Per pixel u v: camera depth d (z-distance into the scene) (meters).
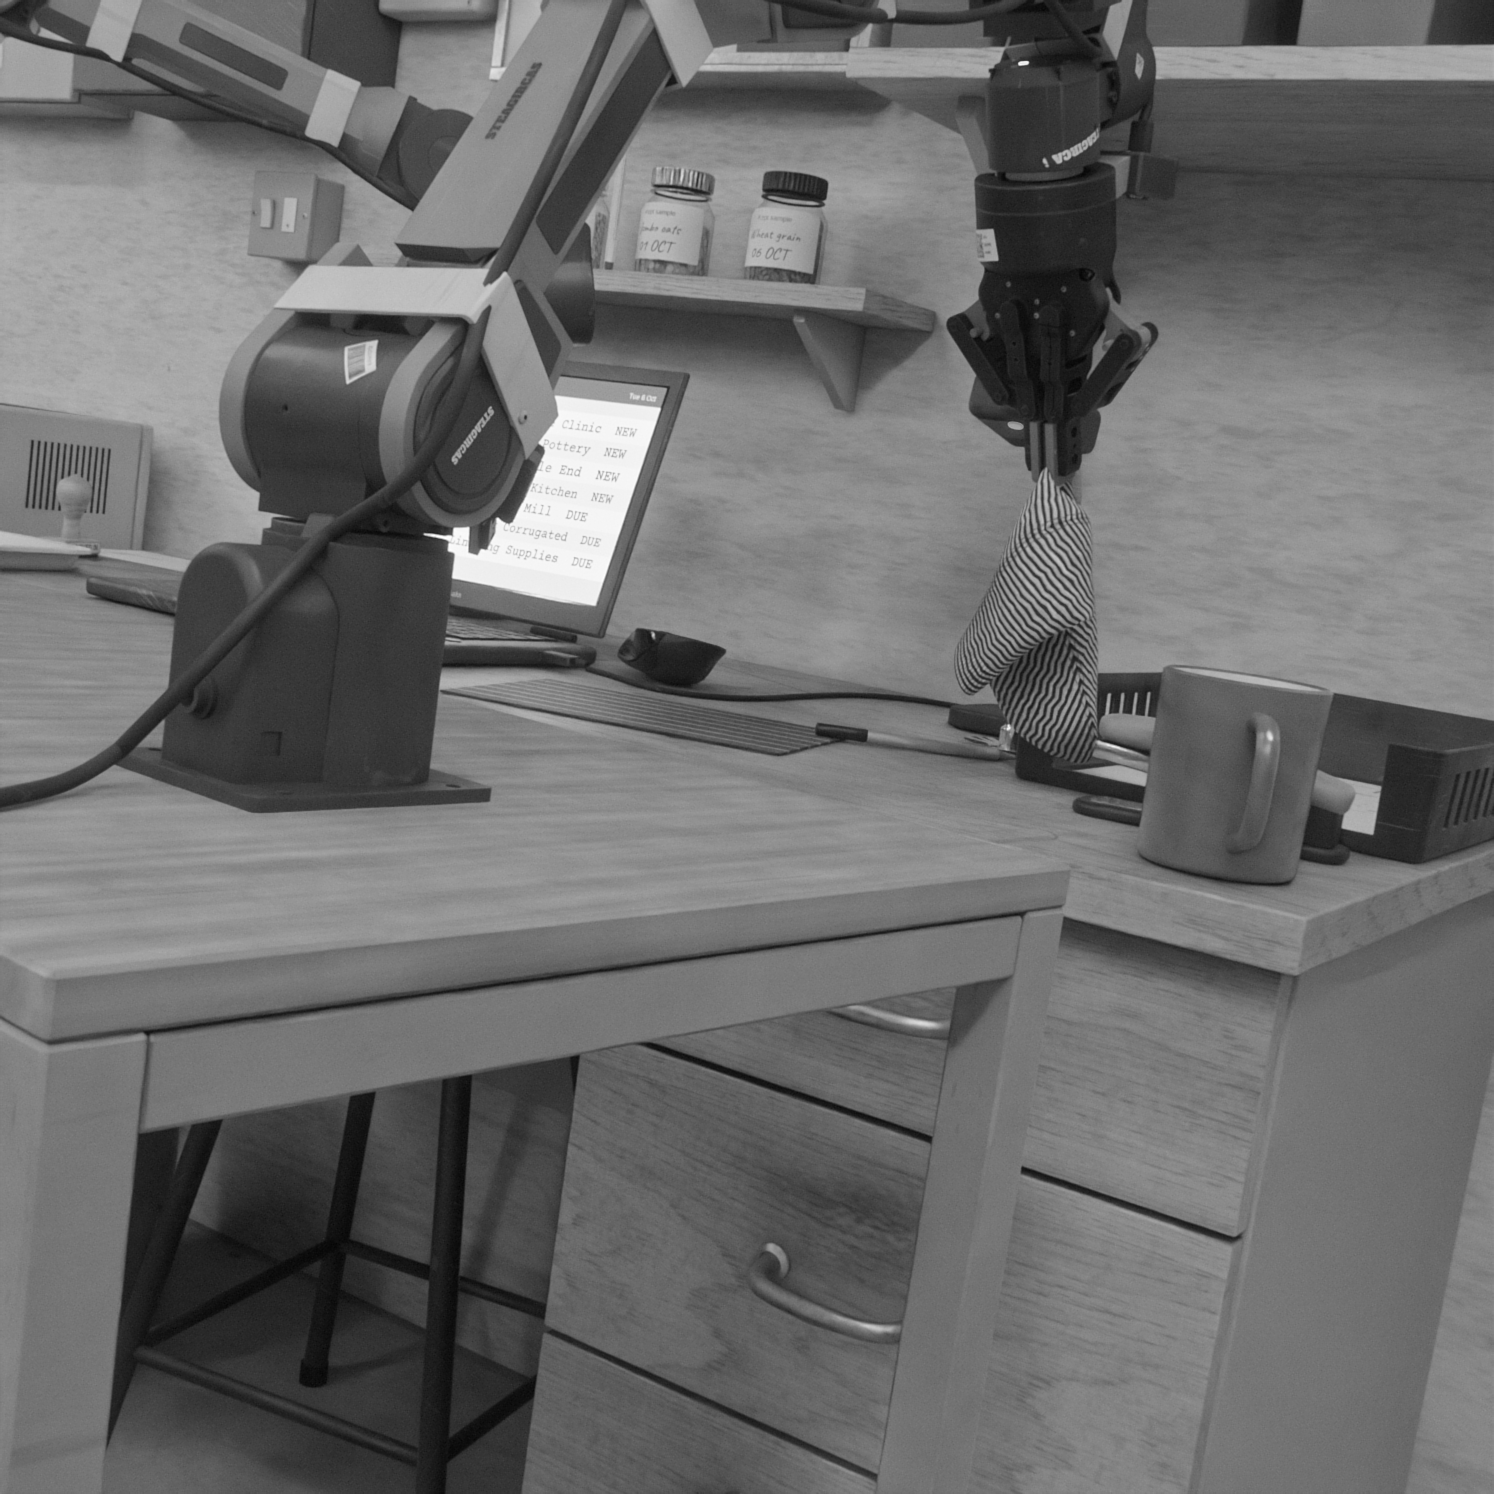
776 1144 1.066
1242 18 1.184
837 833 0.704
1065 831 1.020
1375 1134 1.118
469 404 0.624
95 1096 0.418
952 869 0.665
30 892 0.465
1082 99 1.008
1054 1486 0.982
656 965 0.550
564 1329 1.153
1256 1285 0.966
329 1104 2.057
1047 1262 0.979
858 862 0.654
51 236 2.248
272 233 1.986
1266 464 1.481
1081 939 0.962
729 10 0.723
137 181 2.164
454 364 0.614
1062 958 0.968
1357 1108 1.070
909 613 1.654
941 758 1.250
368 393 0.613
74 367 2.235
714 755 1.118
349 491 0.626
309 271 0.664
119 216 2.183
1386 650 1.437
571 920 0.518
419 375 0.605
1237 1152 0.923
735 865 0.619
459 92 1.904
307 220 1.959
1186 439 1.515
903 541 1.655
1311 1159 1.008
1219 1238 0.934
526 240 0.661
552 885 0.553
